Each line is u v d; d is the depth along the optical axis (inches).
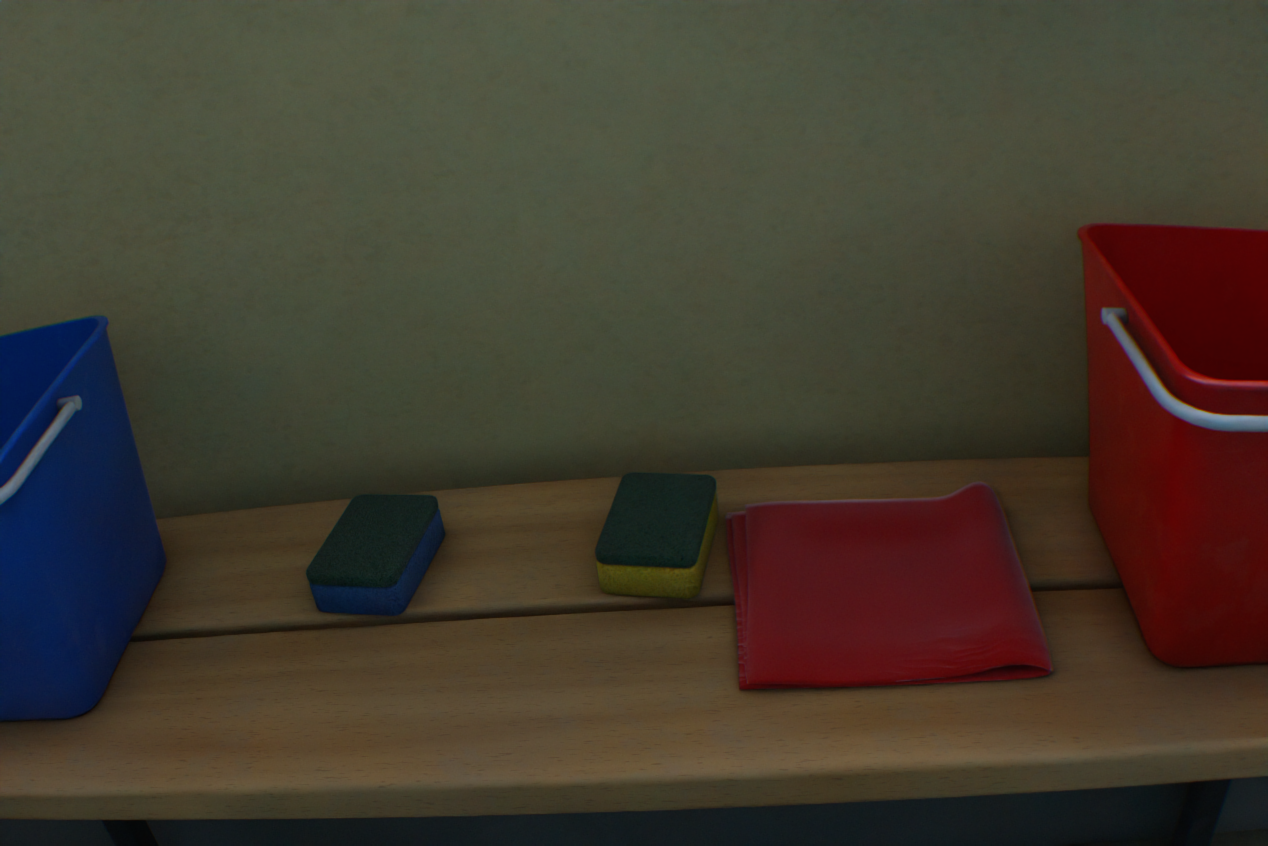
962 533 28.82
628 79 27.59
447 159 29.93
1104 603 26.55
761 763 25.50
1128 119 24.98
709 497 30.81
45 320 35.06
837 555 29.52
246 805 28.76
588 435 34.96
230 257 32.84
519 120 28.87
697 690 27.55
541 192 30.15
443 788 27.25
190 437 37.25
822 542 29.97
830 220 29.08
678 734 26.67
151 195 31.80
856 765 24.87
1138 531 24.36
